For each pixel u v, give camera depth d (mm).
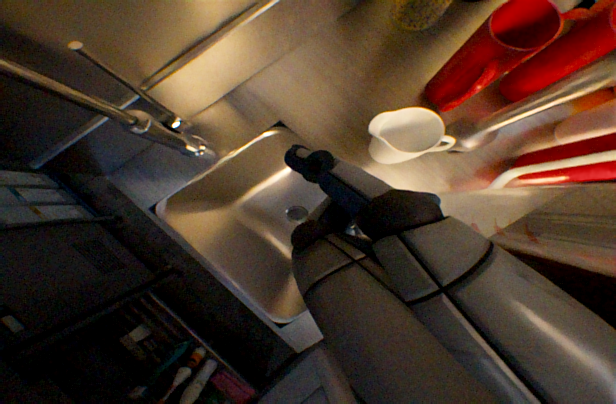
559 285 815
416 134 226
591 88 129
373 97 259
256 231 463
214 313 1153
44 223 837
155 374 747
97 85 178
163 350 943
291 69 262
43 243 769
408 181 259
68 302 681
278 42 238
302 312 267
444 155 257
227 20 192
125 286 859
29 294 629
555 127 251
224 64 223
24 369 780
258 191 475
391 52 257
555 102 149
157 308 937
